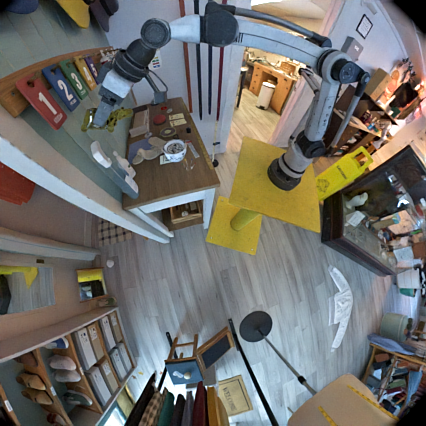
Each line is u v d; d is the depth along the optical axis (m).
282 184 0.455
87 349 0.455
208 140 1.452
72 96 0.165
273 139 1.667
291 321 0.938
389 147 1.671
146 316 0.996
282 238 1.272
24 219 0.486
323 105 0.169
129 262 1.189
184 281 1.136
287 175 0.437
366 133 1.078
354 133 1.072
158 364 0.792
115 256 1.205
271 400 0.533
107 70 0.114
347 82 0.091
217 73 0.713
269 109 2.325
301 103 1.001
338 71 0.083
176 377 0.511
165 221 1.120
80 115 0.249
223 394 0.630
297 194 0.476
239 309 1.030
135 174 0.534
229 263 1.195
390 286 0.830
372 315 0.742
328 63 0.085
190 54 0.539
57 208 0.846
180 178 0.520
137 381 0.673
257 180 0.497
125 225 0.551
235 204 0.458
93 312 0.805
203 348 0.712
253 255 1.218
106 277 1.118
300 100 0.963
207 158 0.557
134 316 0.987
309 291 1.041
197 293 1.095
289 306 1.004
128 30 0.283
